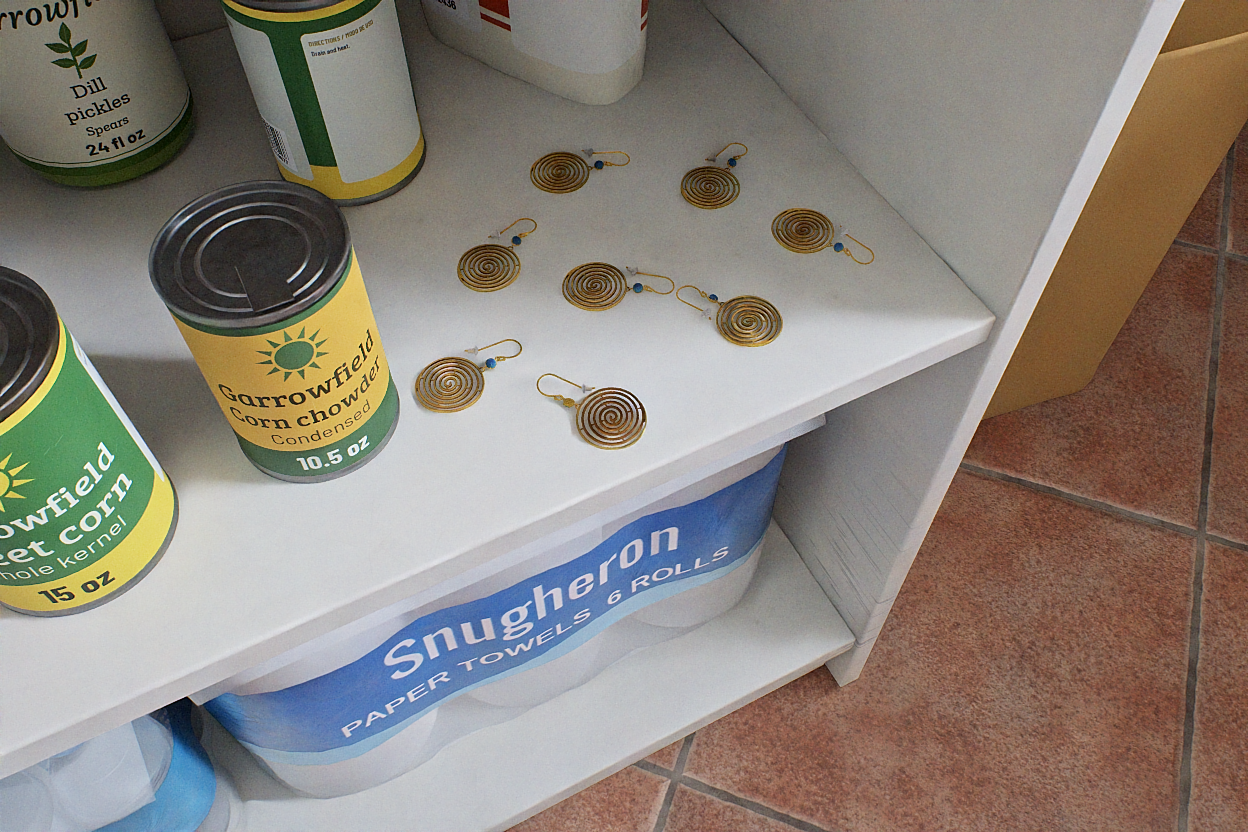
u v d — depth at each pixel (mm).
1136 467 968
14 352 333
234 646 391
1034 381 971
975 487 956
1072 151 404
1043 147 417
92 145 504
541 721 741
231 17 452
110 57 481
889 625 879
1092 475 963
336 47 455
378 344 415
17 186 532
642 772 809
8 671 386
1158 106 712
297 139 493
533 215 521
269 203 385
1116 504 946
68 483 352
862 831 785
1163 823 789
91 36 469
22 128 495
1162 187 790
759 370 465
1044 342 918
